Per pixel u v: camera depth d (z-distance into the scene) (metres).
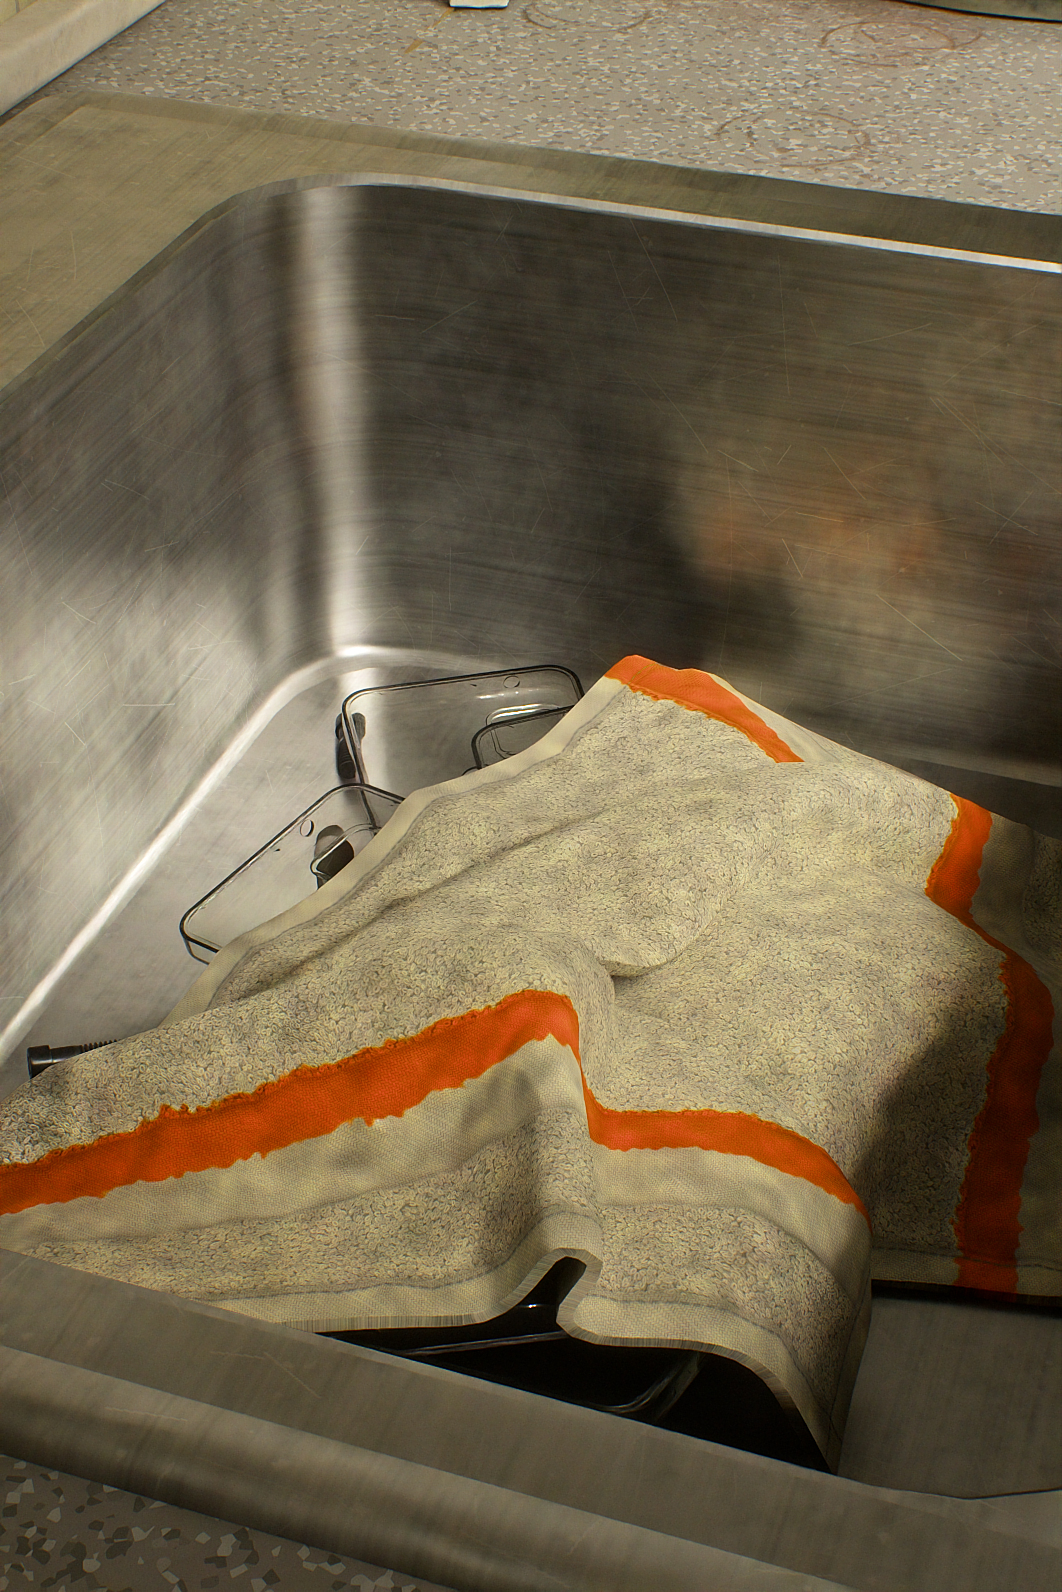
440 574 0.882
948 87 0.886
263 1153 0.601
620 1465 0.389
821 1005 0.662
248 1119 0.604
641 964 0.666
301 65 0.903
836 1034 0.655
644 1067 0.633
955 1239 0.659
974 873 0.750
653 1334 0.557
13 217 0.785
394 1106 0.598
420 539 0.877
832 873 0.726
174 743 0.813
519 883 0.697
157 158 0.824
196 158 0.825
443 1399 0.400
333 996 0.605
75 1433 0.392
